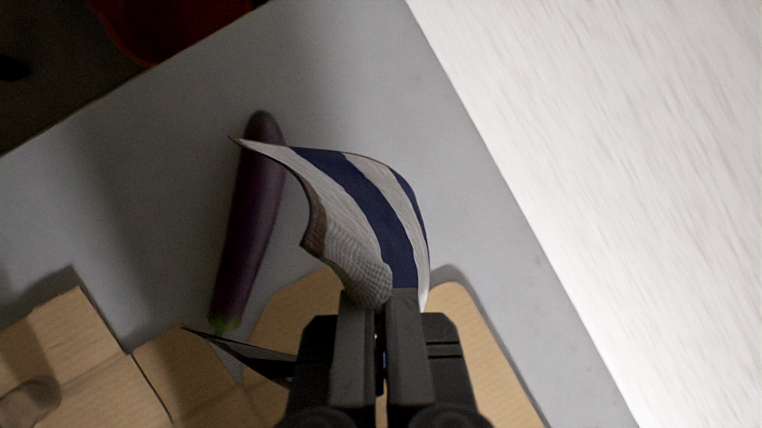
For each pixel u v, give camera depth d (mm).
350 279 100
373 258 108
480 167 531
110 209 511
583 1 245
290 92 516
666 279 318
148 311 518
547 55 308
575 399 549
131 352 519
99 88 1273
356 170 237
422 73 523
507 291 539
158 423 521
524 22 312
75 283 513
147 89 508
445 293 532
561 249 483
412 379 81
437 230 531
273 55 513
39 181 506
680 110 222
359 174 232
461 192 531
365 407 76
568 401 548
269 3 511
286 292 522
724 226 236
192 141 513
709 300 283
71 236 510
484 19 365
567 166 368
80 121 505
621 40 235
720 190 226
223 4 1275
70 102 1271
